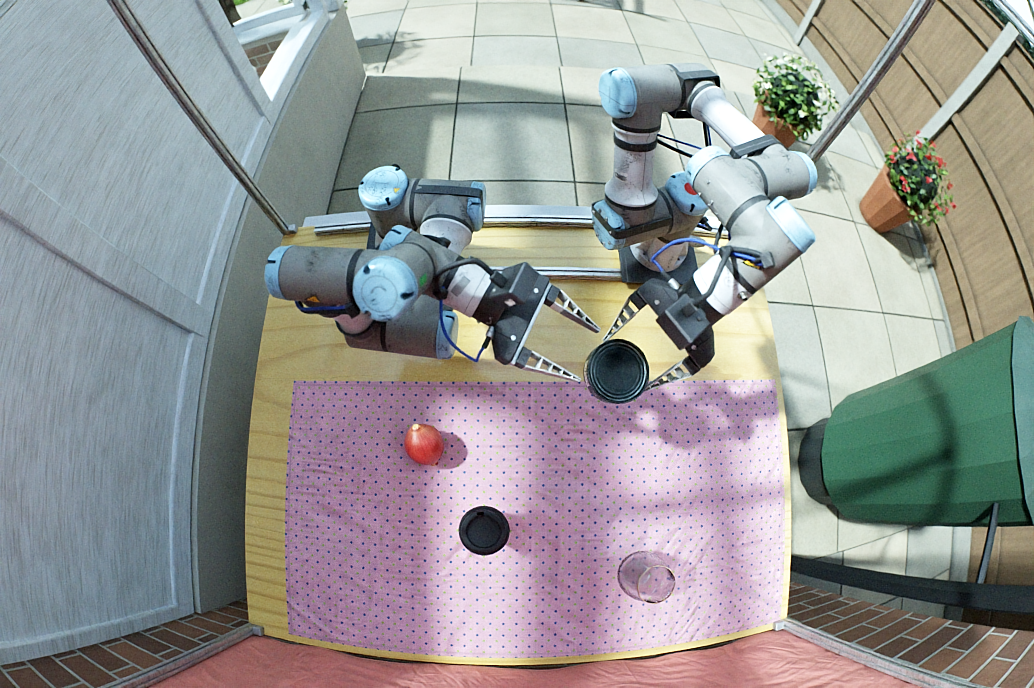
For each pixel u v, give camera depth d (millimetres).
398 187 653
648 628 670
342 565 711
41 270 458
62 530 483
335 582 702
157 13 553
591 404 787
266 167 1264
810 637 543
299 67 1372
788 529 708
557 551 717
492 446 769
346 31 1710
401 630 678
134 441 754
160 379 865
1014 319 1056
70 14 293
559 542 721
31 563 374
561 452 764
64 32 305
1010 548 901
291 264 403
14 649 241
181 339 952
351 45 1817
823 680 395
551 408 786
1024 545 794
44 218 433
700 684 509
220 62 893
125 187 665
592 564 708
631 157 556
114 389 695
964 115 1088
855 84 2038
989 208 1124
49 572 416
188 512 919
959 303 1519
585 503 739
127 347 740
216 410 1075
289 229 887
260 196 753
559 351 816
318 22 1422
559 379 801
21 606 311
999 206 1025
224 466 1097
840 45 2018
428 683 578
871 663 365
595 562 709
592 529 726
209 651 509
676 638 661
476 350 819
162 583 766
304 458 766
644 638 665
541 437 772
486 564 713
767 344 814
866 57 1788
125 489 703
